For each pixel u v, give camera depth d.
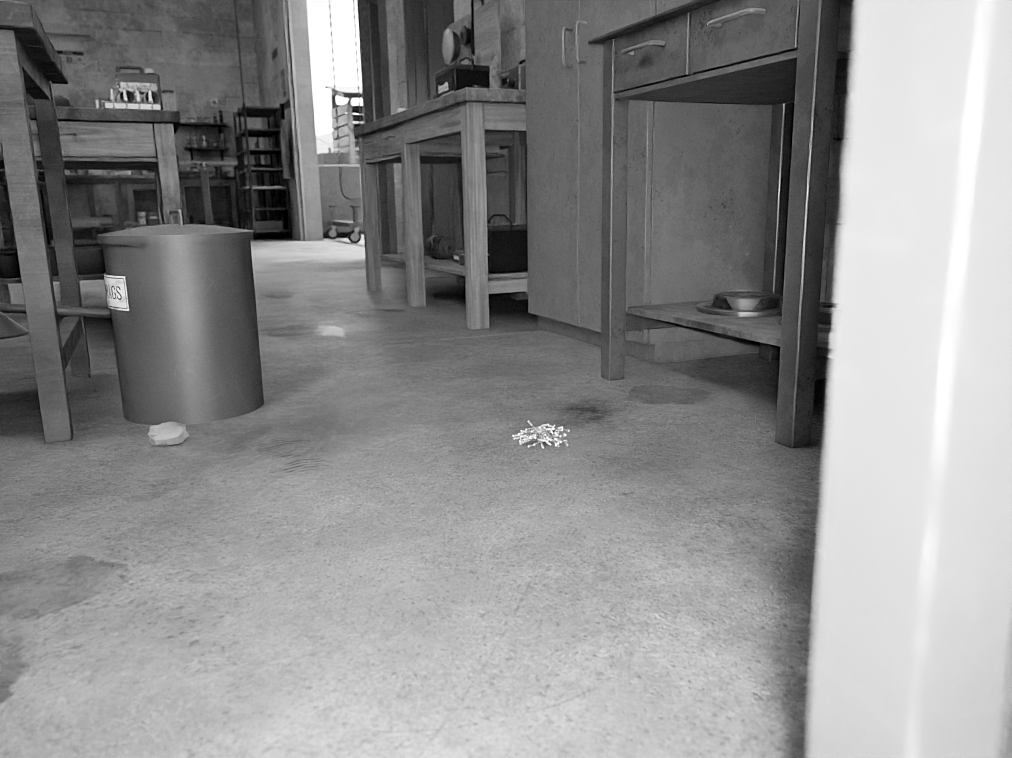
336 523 1.259
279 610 0.994
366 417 1.876
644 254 2.336
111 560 1.144
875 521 0.221
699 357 2.479
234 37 12.750
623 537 1.188
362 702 0.809
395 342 2.871
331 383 2.236
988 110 0.185
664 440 1.658
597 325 2.626
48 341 1.686
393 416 1.880
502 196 4.340
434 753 0.733
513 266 3.273
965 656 0.220
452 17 5.605
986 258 0.194
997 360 0.203
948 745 0.224
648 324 2.227
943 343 0.196
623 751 0.731
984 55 0.181
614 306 2.167
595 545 1.163
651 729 0.760
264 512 1.310
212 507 1.336
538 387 2.145
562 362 2.468
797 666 0.858
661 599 1.004
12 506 1.359
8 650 0.919
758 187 2.449
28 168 1.617
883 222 0.209
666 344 2.421
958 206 0.189
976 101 0.183
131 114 3.081
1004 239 0.195
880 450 0.217
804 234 1.501
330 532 1.225
